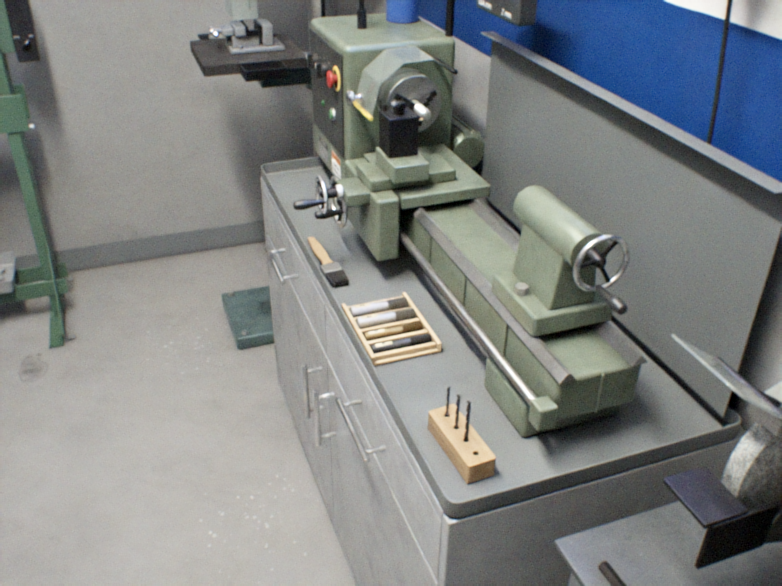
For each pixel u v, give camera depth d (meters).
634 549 0.966
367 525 1.535
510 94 1.650
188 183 3.081
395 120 1.458
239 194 3.182
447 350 1.381
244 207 3.219
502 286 1.203
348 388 1.481
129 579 1.855
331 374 1.608
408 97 1.601
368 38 1.647
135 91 2.831
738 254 1.097
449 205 1.556
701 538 0.981
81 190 2.944
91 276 3.059
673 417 1.235
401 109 1.472
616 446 1.177
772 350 1.149
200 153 3.036
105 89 2.791
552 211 1.128
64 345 2.661
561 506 1.121
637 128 1.264
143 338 2.707
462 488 1.100
